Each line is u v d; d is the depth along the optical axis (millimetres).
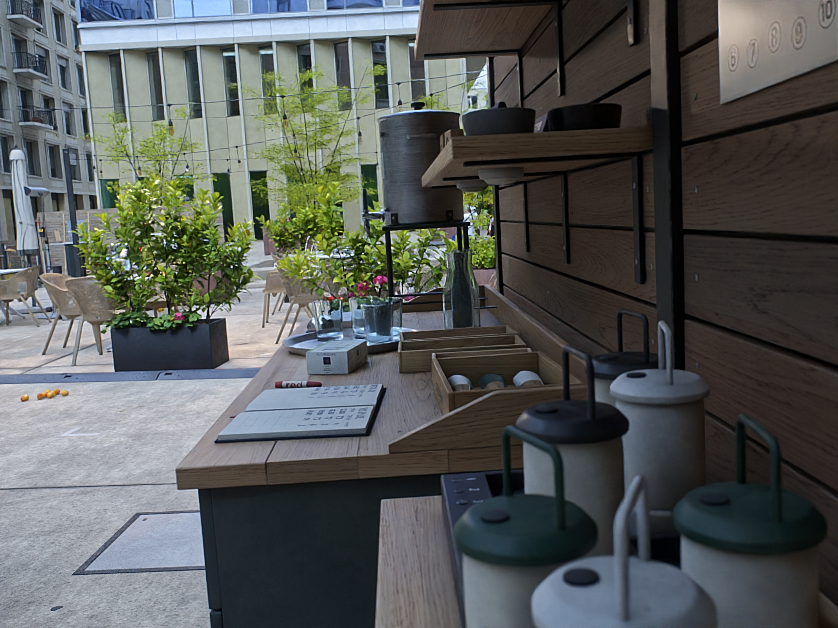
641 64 1059
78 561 3110
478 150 1013
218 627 1085
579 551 454
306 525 1071
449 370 1373
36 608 2738
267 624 1085
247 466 1047
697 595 373
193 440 4771
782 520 452
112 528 3434
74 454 4617
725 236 841
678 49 922
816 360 684
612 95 1207
